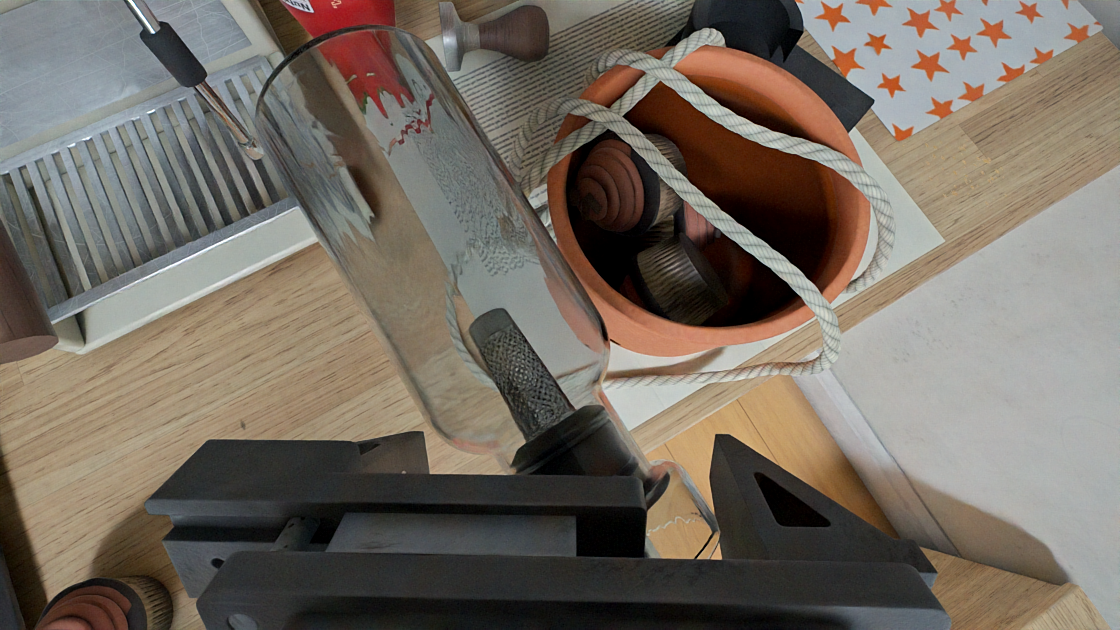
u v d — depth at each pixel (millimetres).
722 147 358
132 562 344
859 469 1240
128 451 361
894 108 451
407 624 70
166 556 346
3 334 200
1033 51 471
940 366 881
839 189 289
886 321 943
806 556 103
